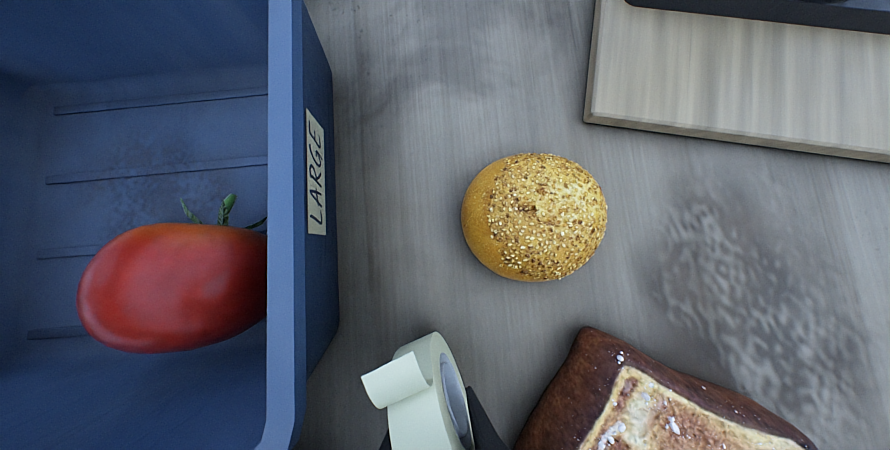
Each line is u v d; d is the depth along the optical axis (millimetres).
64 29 108
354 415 115
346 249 125
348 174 130
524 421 113
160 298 67
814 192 121
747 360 113
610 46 122
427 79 135
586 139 128
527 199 89
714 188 123
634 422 89
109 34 112
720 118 116
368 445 114
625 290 118
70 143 134
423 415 67
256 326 120
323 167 107
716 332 115
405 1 141
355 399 116
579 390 97
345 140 132
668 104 117
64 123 136
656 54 120
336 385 117
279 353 62
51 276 126
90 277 64
